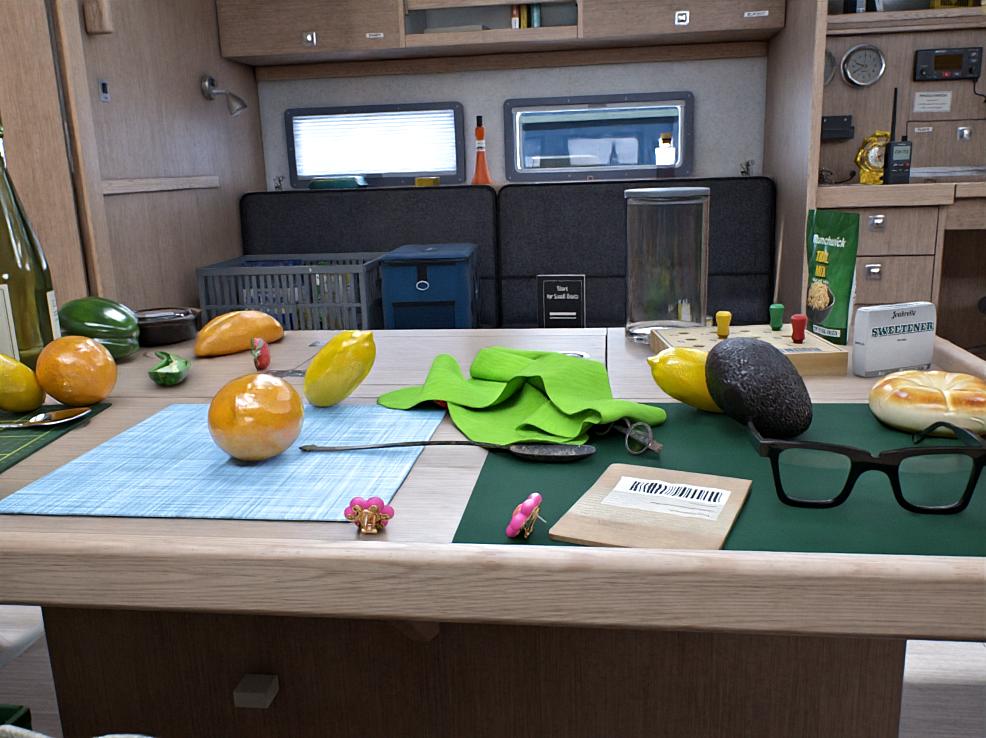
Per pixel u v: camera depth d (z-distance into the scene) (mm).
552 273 2694
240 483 626
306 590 482
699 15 2463
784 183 2462
